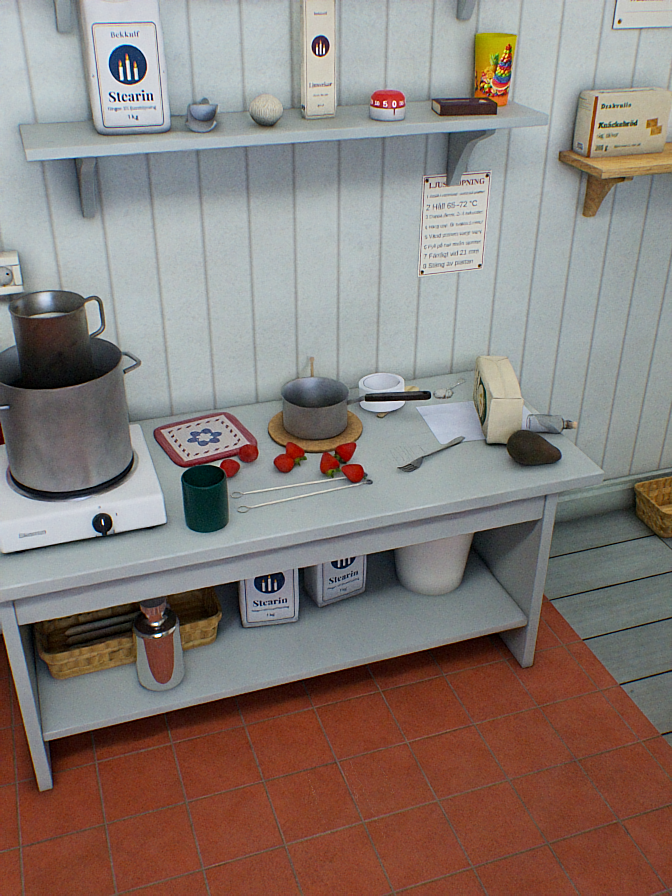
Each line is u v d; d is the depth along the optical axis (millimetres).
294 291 1988
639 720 1950
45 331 1514
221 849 1679
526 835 1709
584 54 1944
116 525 1624
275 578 1919
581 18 1904
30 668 1718
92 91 1545
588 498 2558
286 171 1856
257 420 2015
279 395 2100
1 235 1737
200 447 1902
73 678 1848
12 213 1724
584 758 1863
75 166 1721
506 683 2039
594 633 2181
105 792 1783
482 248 2087
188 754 1864
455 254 2071
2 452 1755
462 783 1808
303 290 1994
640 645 2147
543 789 1797
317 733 1913
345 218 1946
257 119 1637
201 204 1832
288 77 1769
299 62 1763
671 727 1935
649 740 1904
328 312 2039
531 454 1825
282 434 1943
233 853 1672
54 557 1593
